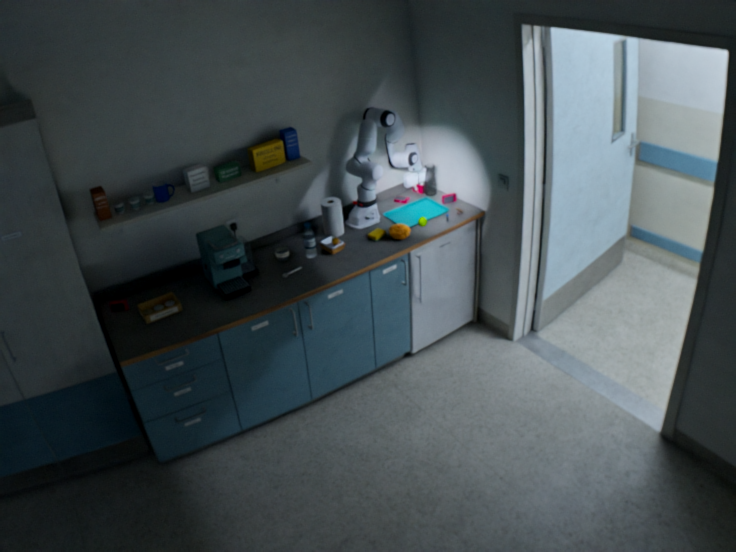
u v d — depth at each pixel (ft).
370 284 9.954
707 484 6.524
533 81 9.223
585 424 7.972
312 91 11.006
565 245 10.433
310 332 9.608
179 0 9.625
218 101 10.264
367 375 10.787
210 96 10.185
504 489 7.252
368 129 10.888
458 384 9.925
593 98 9.934
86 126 9.391
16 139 7.425
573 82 9.496
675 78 10.297
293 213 11.369
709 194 9.942
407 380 10.399
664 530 6.111
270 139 10.835
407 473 8.121
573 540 6.194
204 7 9.826
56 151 9.260
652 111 11.074
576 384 8.936
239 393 9.273
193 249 10.625
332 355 9.948
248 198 10.888
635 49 10.526
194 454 9.410
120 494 8.552
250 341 9.127
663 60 10.502
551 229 10.029
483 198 10.847
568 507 6.636
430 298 10.783
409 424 9.233
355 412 9.850
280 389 9.625
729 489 6.443
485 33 9.737
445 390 9.861
